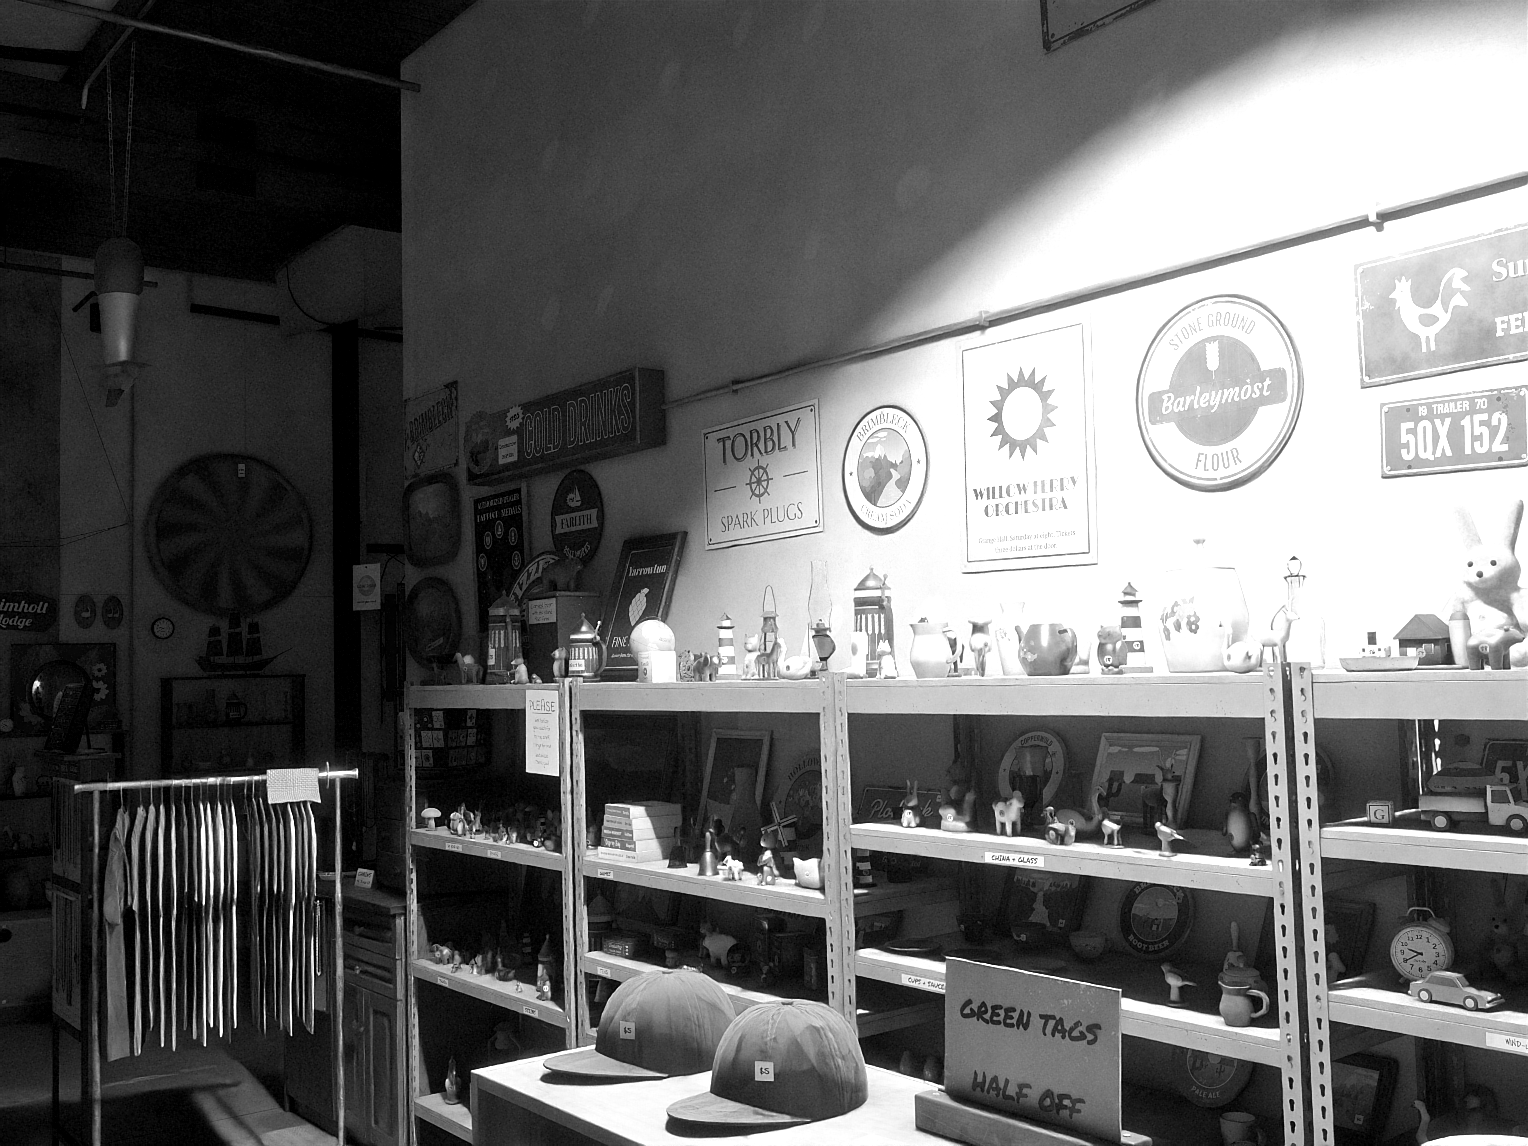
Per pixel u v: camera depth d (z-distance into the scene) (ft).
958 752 12.635
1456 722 9.447
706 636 15.917
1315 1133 8.371
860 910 11.838
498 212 19.880
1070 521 11.974
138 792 32.242
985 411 12.740
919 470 13.352
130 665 32.275
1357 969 9.683
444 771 19.212
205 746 33.135
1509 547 8.728
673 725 16.196
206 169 22.774
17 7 19.970
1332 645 10.143
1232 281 10.832
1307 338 10.341
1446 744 9.495
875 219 13.923
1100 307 11.793
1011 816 10.633
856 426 14.032
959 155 13.068
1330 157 10.227
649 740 16.580
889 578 13.668
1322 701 8.411
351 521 35.298
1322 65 10.288
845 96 14.300
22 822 30.637
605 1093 5.565
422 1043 18.028
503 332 19.692
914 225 13.503
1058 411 12.097
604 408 16.935
